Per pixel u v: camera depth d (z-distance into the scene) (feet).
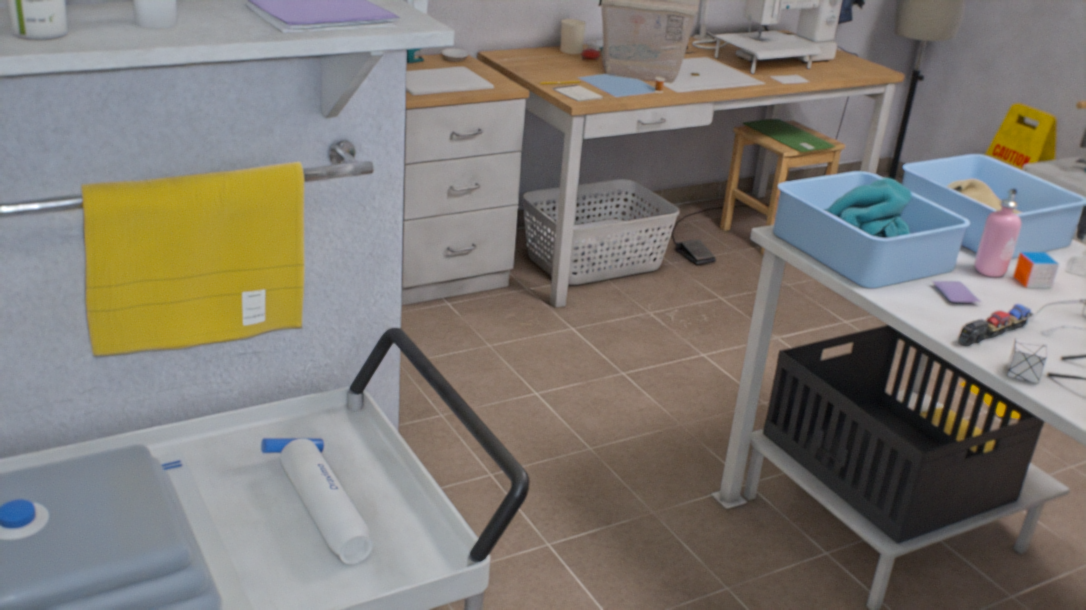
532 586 8.909
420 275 12.840
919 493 8.489
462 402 5.148
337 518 4.793
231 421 5.598
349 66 4.824
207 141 5.050
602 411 11.270
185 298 4.998
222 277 5.061
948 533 8.839
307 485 5.016
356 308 5.825
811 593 9.076
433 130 12.097
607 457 10.565
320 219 5.498
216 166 5.122
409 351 5.549
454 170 12.446
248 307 5.164
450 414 11.022
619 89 12.720
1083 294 8.284
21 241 4.844
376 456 5.506
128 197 4.686
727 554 9.434
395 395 6.198
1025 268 8.328
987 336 7.566
